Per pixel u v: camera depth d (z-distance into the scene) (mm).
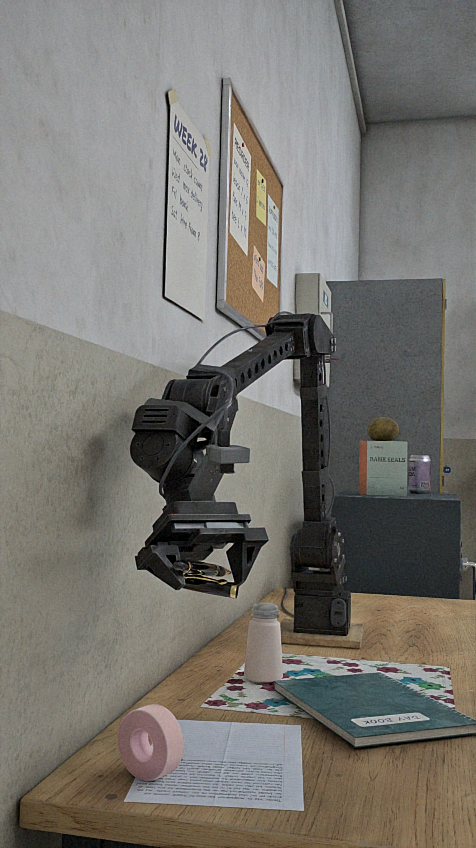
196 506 894
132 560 1045
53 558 824
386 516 2125
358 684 1111
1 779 730
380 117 4201
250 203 1647
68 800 753
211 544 936
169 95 1151
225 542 909
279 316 1327
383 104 4048
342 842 688
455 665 1290
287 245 2142
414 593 2099
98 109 920
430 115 4163
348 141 3648
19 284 749
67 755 864
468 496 4070
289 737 935
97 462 930
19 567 756
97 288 924
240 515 912
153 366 1114
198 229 1305
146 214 1080
